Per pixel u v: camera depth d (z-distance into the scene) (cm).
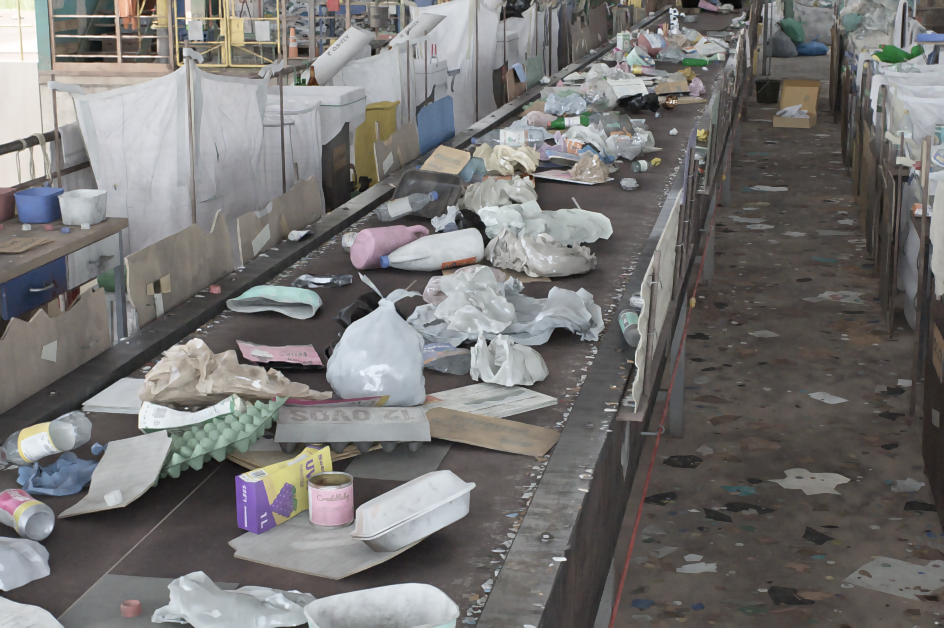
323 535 268.3
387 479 296.9
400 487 261.3
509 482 295.2
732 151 1375.9
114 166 679.1
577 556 268.7
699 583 463.0
